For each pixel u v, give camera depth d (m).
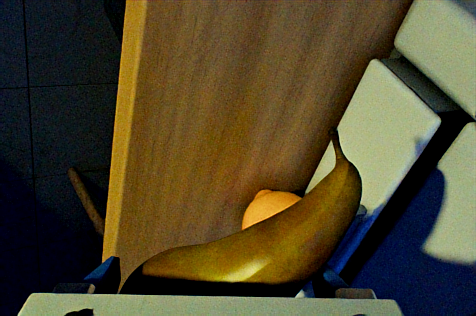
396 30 0.316
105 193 1.447
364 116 0.313
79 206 1.438
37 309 0.145
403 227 0.320
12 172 1.239
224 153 0.331
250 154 0.344
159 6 0.230
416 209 0.308
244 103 0.304
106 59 1.122
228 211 0.385
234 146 0.330
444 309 0.298
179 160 0.316
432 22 0.281
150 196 0.329
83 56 1.091
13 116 1.123
